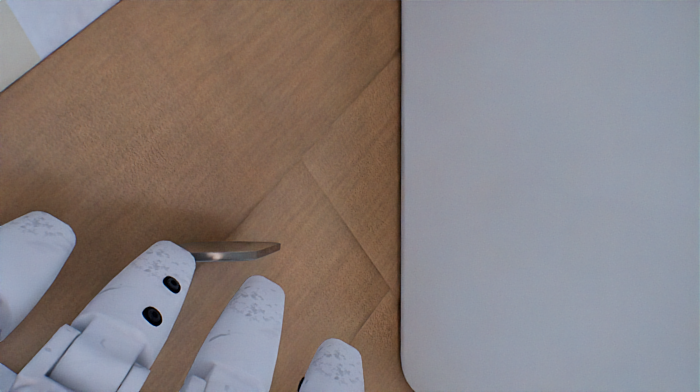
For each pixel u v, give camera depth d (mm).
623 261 168
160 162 174
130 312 93
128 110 166
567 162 178
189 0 173
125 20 162
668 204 156
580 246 178
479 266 210
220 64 182
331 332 229
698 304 154
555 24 175
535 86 183
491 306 208
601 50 165
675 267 157
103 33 159
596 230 173
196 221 185
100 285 168
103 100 161
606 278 173
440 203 221
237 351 101
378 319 245
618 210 167
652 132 157
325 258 222
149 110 170
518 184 192
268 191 201
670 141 154
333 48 210
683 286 156
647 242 162
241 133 191
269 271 206
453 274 221
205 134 182
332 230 222
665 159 155
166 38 170
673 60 150
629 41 158
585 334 181
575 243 179
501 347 207
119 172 167
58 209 158
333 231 222
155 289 102
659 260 160
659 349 163
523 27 183
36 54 153
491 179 201
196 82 178
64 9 156
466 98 205
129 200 170
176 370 187
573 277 181
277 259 207
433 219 225
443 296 226
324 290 224
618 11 160
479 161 204
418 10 216
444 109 213
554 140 180
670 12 149
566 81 174
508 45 188
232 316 110
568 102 175
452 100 210
